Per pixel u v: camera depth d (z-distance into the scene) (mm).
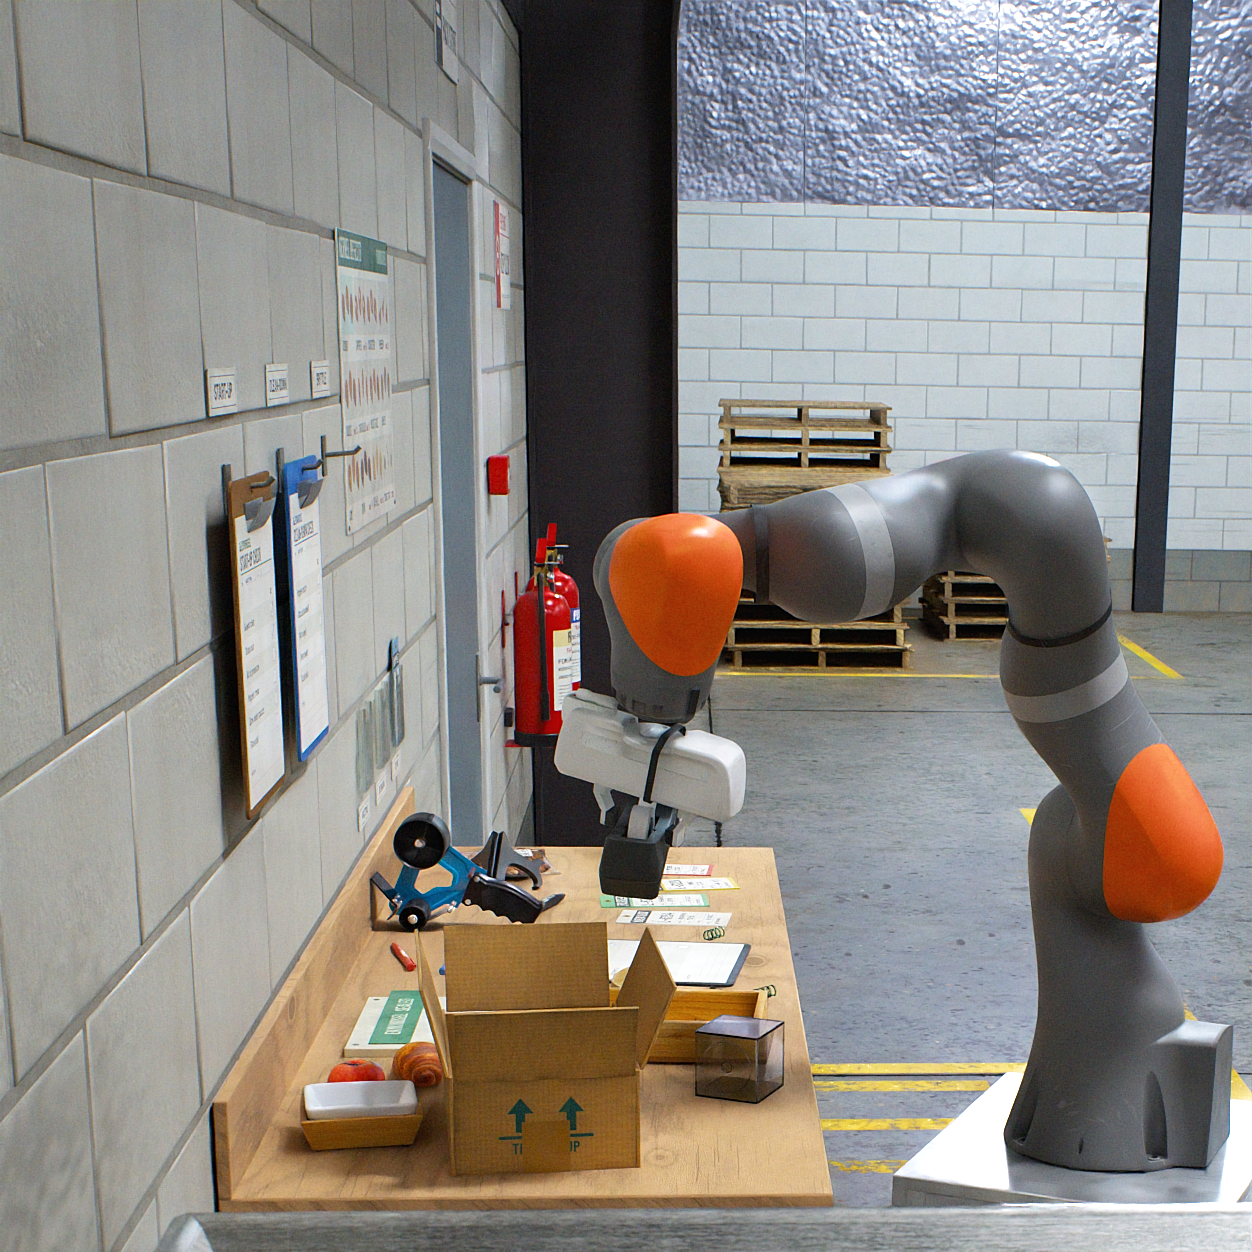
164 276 2150
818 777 10124
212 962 2361
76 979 1834
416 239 4180
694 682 2407
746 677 13029
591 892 3702
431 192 4302
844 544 2417
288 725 2822
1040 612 2539
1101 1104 2777
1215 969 7153
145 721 2070
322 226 3107
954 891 8090
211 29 2373
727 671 13245
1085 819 2694
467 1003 2672
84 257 1869
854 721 11618
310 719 2804
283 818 2787
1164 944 7437
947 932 7529
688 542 2325
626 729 2475
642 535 2340
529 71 6922
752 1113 2668
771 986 3190
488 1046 2393
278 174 2759
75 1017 1831
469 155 5060
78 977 1840
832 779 10086
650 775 2466
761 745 10883
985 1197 2721
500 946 2683
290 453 2844
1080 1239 781
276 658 2574
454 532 4881
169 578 2178
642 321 7163
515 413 6644
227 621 2446
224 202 2444
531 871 3707
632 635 2372
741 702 12141
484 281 5631
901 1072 6082
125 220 2002
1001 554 2512
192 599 2271
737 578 2364
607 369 7191
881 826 9139
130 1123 2011
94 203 1904
